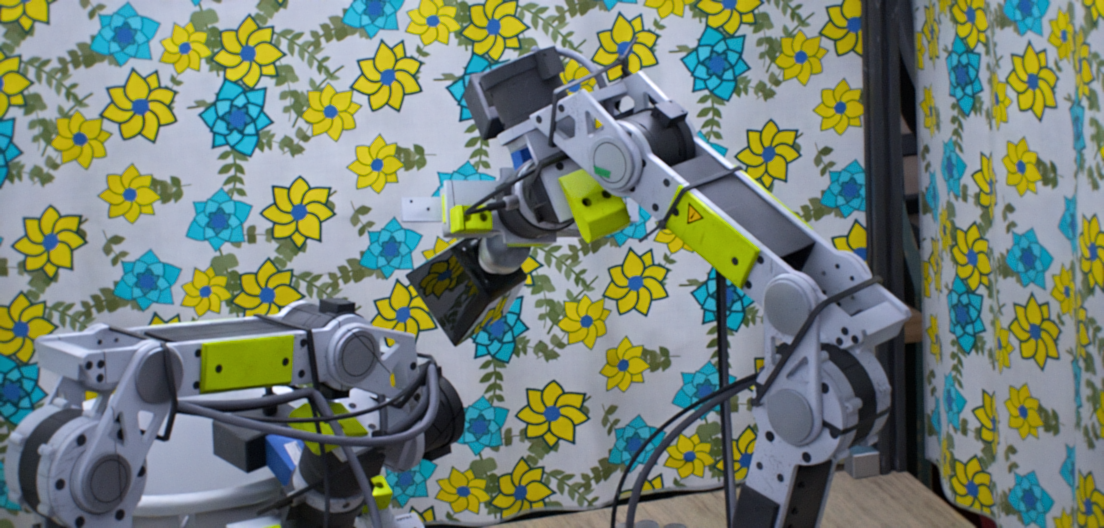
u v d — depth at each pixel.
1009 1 2.783
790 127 3.070
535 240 2.448
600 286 3.045
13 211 2.858
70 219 2.891
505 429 3.057
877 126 3.040
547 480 3.093
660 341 3.092
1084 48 2.644
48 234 2.881
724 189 2.263
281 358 2.234
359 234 2.961
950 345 3.022
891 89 3.034
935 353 3.129
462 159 2.962
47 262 2.887
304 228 2.949
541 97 2.338
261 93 2.903
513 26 2.958
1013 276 2.858
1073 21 2.690
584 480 3.089
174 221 2.902
